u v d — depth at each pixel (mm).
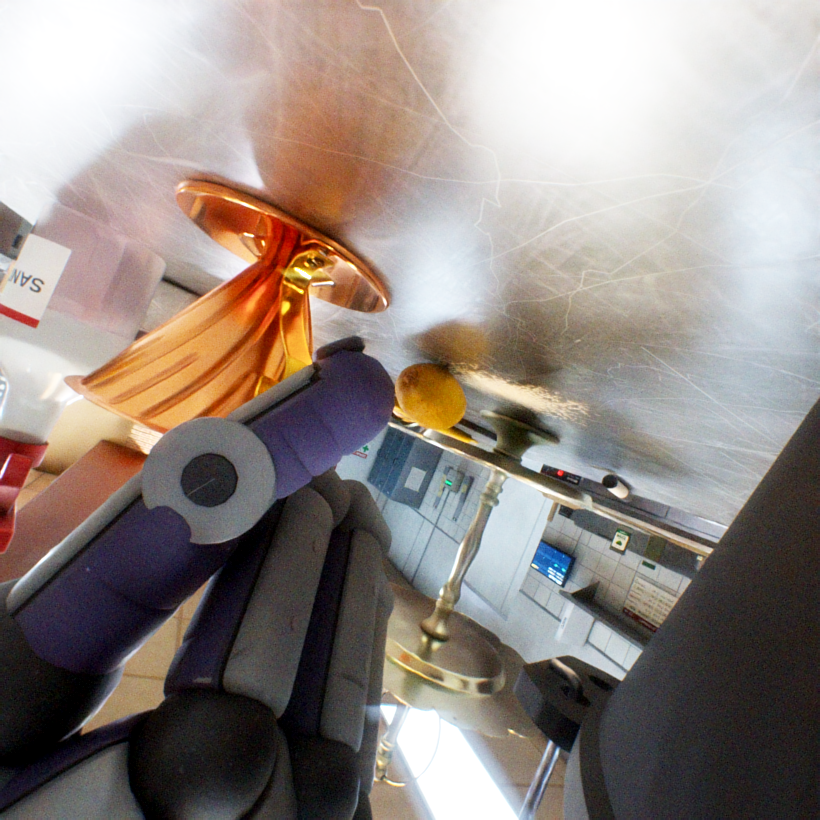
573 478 2906
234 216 175
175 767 55
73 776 56
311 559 84
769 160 64
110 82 120
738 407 161
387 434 6651
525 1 56
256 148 122
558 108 70
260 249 192
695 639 91
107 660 64
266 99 99
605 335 147
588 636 3339
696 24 51
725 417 177
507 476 456
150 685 2259
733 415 171
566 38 59
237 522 66
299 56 82
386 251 155
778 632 71
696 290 102
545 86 67
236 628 68
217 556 69
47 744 62
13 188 341
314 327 393
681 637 97
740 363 127
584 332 152
